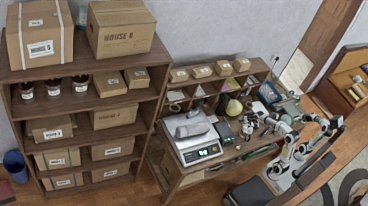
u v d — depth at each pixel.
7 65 1.060
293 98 2.691
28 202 1.799
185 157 1.829
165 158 2.261
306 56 5.302
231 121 2.296
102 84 1.483
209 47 2.266
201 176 2.314
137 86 1.596
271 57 2.872
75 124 1.563
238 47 2.463
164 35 1.934
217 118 2.278
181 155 1.824
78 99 1.410
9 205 1.668
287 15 2.491
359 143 3.694
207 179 2.440
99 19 1.202
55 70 1.148
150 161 2.422
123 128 1.786
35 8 1.108
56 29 1.057
